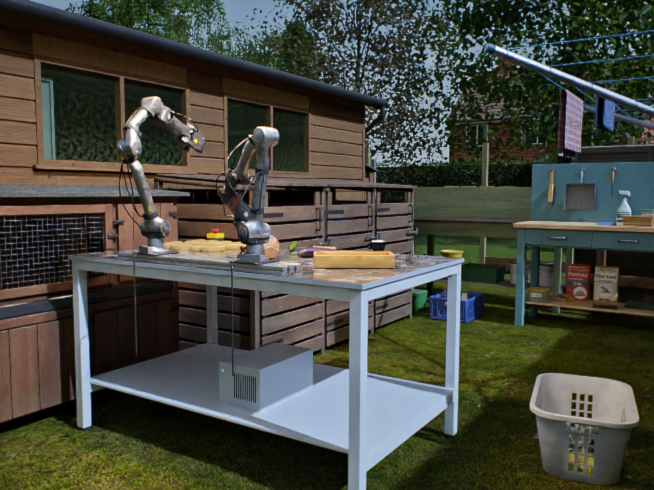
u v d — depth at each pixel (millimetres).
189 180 3722
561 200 5246
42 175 3367
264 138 2103
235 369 2461
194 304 3792
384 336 4658
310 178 5565
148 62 3955
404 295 5135
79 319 2737
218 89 4490
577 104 3338
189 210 3757
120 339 3162
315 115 5570
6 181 3198
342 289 1966
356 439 1979
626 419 2450
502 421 2942
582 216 5162
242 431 2806
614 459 2271
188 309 3825
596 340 4554
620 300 5554
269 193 4851
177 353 3273
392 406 2480
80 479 2333
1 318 2648
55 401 2866
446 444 2656
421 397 2590
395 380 2822
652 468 2446
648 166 4863
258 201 2176
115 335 3134
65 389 2914
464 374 3697
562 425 2306
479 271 6094
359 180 6314
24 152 3273
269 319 3594
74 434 2762
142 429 2814
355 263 2280
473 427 2866
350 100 6071
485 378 3620
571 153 3443
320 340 4073
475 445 2646
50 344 2829
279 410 2429
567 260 5975
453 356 2690
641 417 3003
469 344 4418
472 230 5972
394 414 2391
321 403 2511
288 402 2521
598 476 2297
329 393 2636
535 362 3965
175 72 4152
